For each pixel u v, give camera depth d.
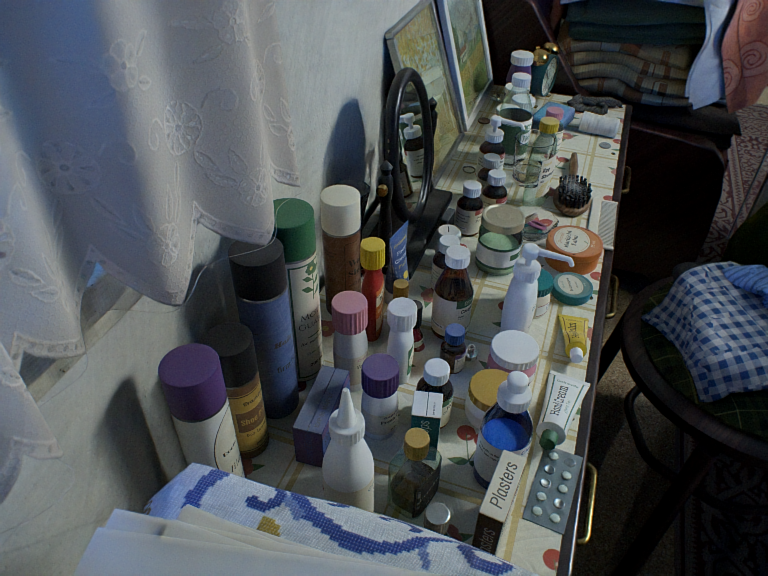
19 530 0.488
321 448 0.683
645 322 1.041
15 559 0.491
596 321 0.902
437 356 0.842
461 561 0.403
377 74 1.029
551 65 1.425
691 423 0.907
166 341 0.621
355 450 0.551
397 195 0.917
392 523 0.431
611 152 1.288
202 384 0.540
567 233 1.000
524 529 0.655
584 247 0.972
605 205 1.127
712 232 2.050
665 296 1.078
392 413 0.712
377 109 1.070
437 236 0.945
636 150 1.556
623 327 1.060
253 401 0.660
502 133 1.136
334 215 0.780
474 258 1.008
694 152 1.511
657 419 1.471
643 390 0.974
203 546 0.327
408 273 0.901
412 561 0.402
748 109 2.783
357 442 0.543
